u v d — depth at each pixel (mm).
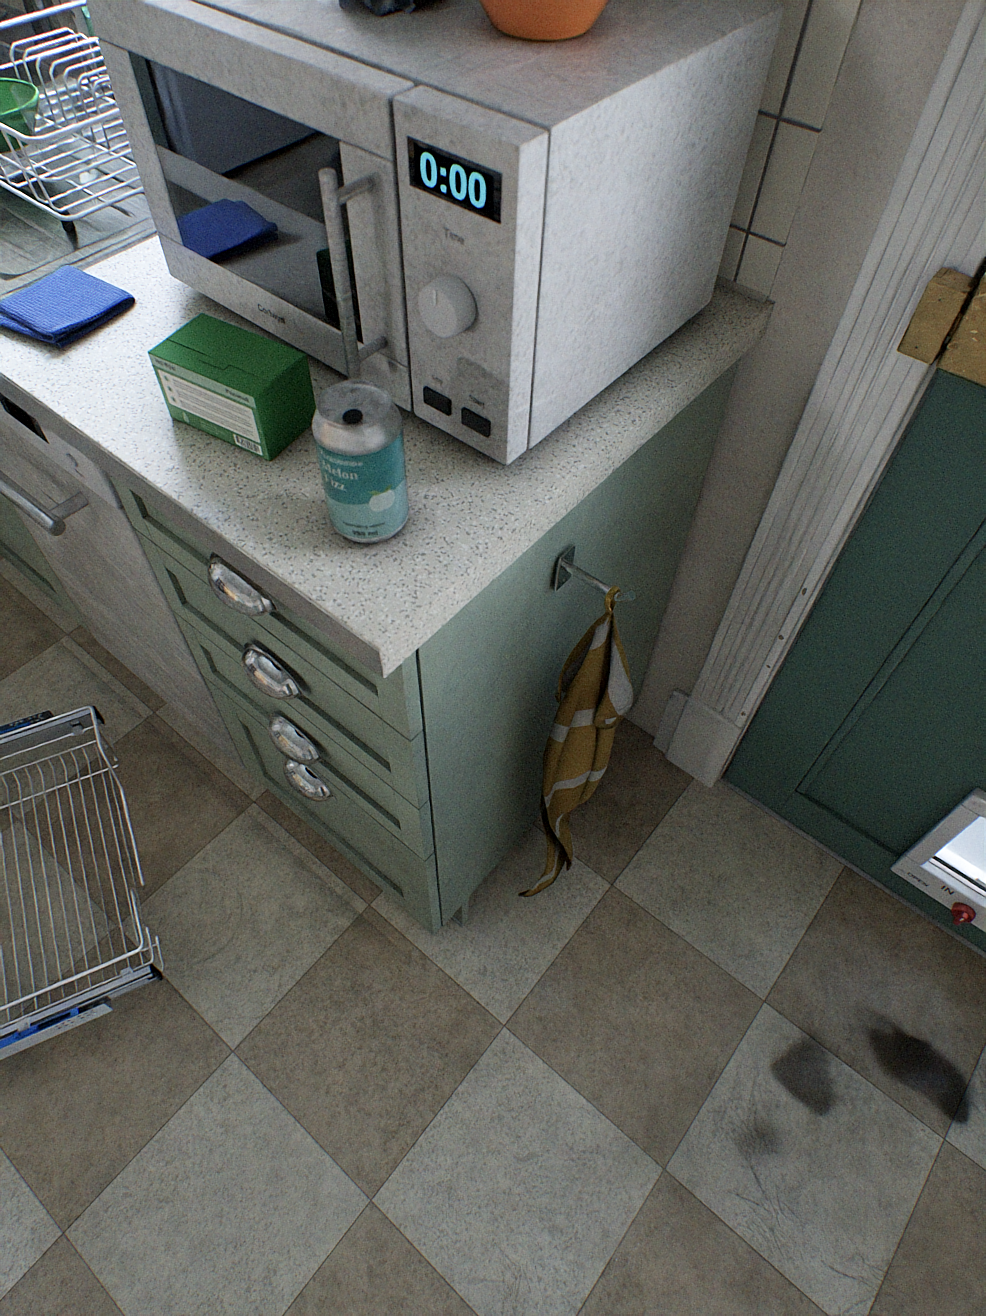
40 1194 1164
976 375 764
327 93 580
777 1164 1199
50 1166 1184
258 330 854
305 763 1040
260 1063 1267
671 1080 1262
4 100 1057
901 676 1134
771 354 944
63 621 1769
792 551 1079
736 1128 1225
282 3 642
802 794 1437
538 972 1354
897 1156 1207
